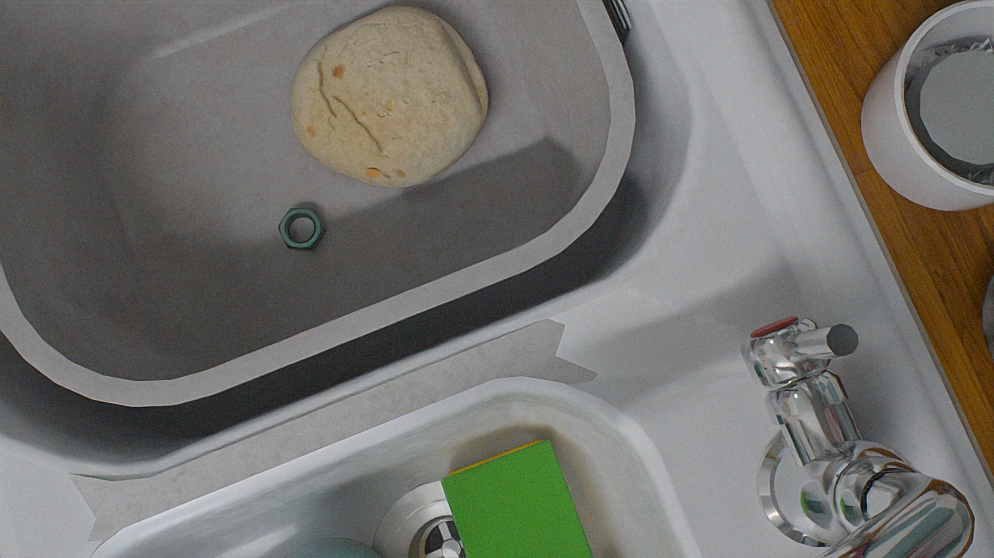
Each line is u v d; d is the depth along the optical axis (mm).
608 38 482
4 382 472
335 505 546
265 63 641
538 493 511
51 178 553
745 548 420
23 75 552
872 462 344
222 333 615
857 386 428
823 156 440
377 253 622
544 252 467
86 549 428
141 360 526
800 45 459
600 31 483
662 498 426
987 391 435
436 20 614
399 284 619
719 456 426
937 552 274
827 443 374
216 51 642
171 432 545
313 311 617
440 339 603
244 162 631
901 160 419
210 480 433
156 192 628
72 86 601
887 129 418
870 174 450
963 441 422
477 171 630
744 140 445
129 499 432
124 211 625
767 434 427
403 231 625
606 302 439
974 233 446
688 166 448
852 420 380
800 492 376
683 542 422
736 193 443
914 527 276
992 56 425
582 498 548
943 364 437
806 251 433
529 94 634
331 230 625
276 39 644
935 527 279
